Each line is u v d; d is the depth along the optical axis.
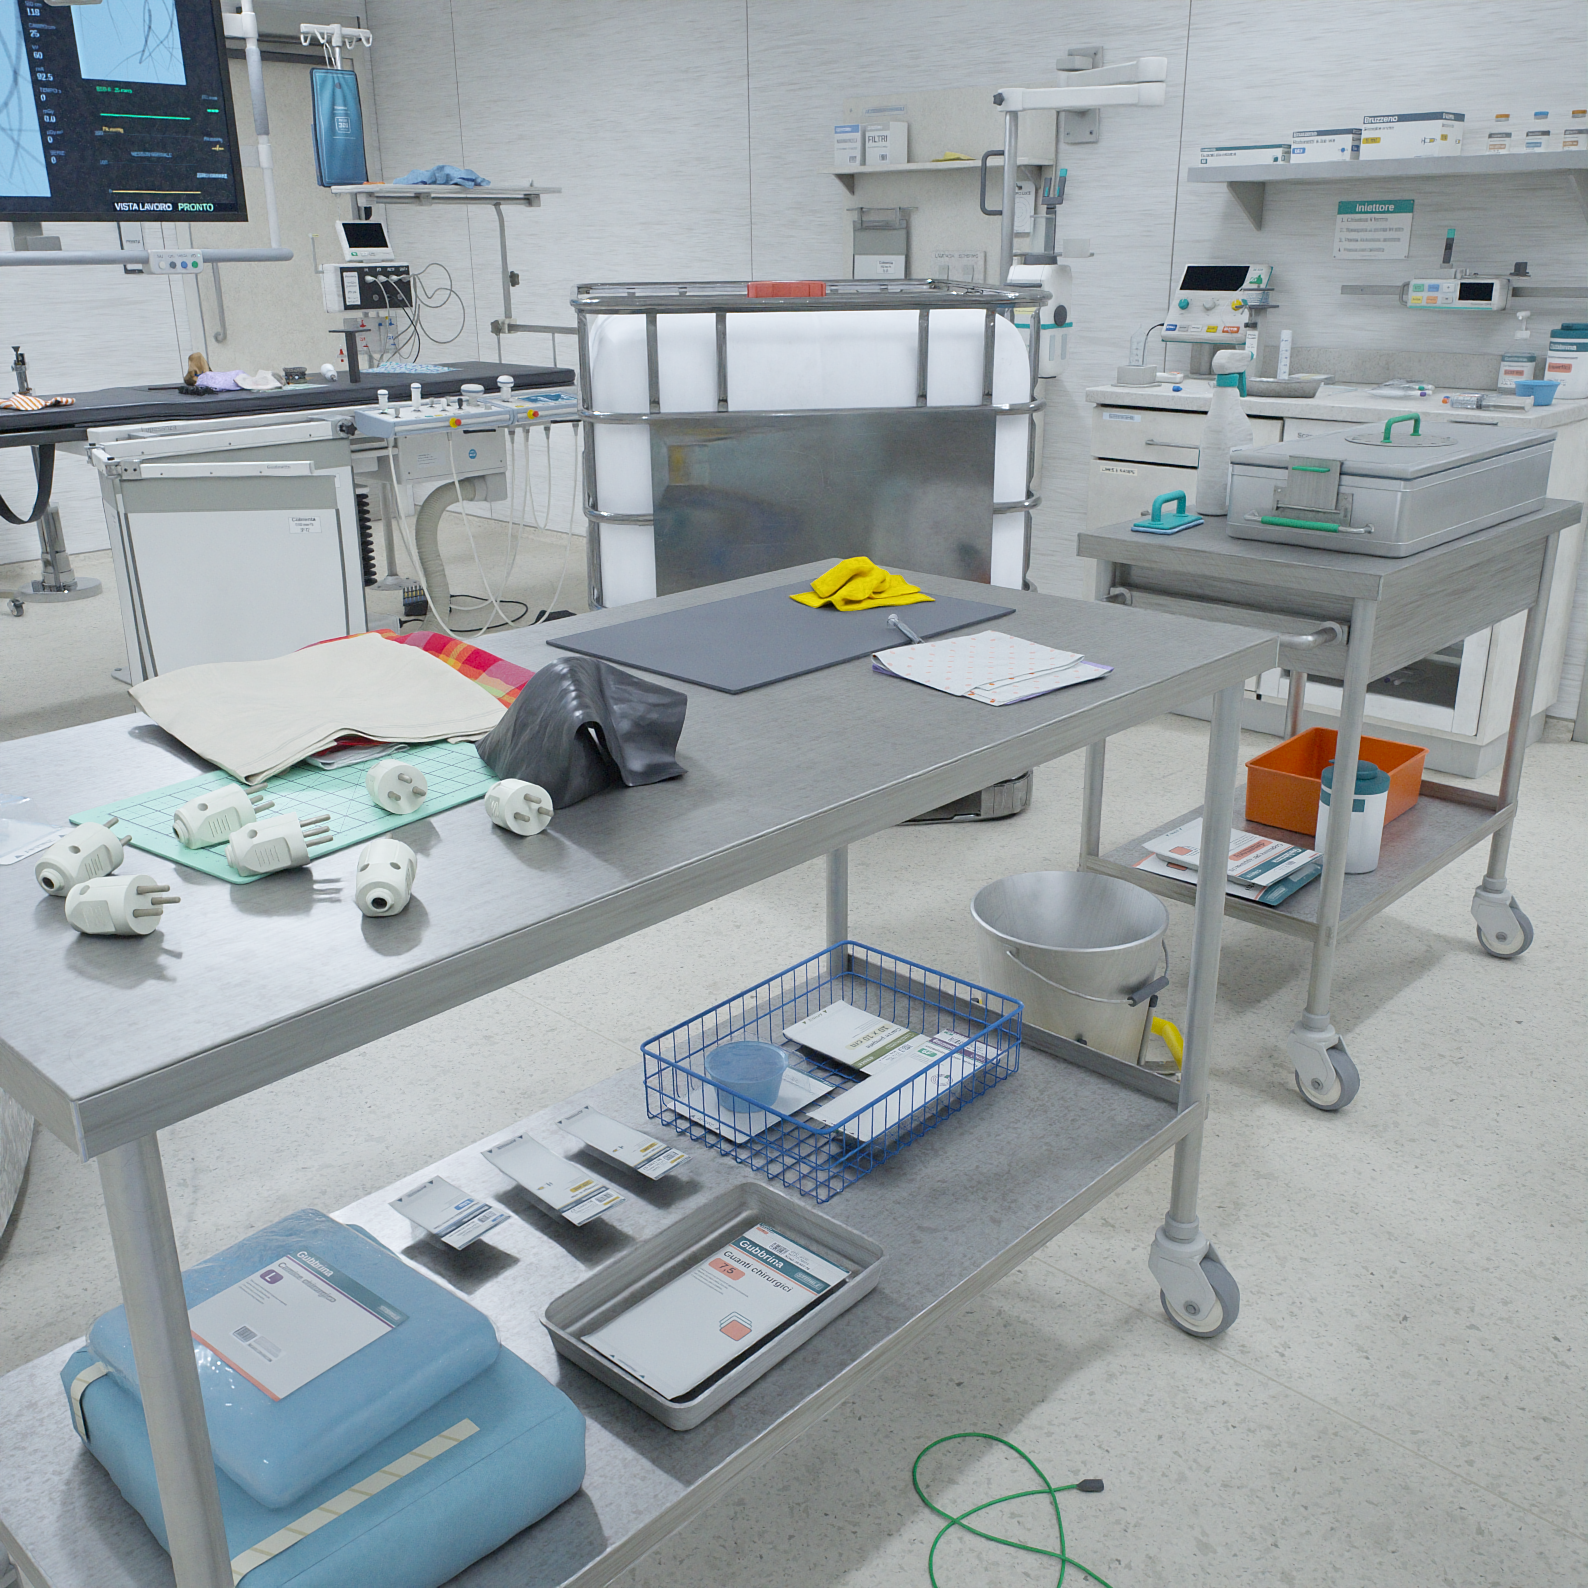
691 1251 1.636
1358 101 4.154
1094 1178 1.760
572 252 6.471
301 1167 2.332
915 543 3.392
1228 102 4.397
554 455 6.900
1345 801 2.295
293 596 3.982
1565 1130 2.392
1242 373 2.556
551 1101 2.500
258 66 4.953
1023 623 1.733
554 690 1.206
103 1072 0.820
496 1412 1.299
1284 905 2.512
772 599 1.842
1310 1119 2.427
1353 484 2.253
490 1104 2.494
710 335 3.254
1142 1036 2.403
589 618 1.778
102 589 6.157
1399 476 2.204
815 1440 1.794
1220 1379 1.882
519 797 1.126
